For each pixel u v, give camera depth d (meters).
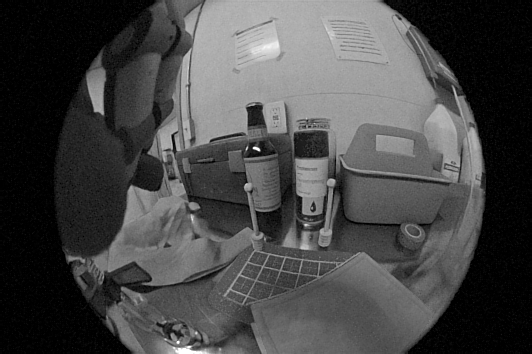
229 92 0.486
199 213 0.326
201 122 0.612
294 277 0.141
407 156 0.192
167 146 4.973
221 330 0.074
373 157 0.239
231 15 0.271
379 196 0.182
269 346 0.058
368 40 0.165
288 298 0.112
